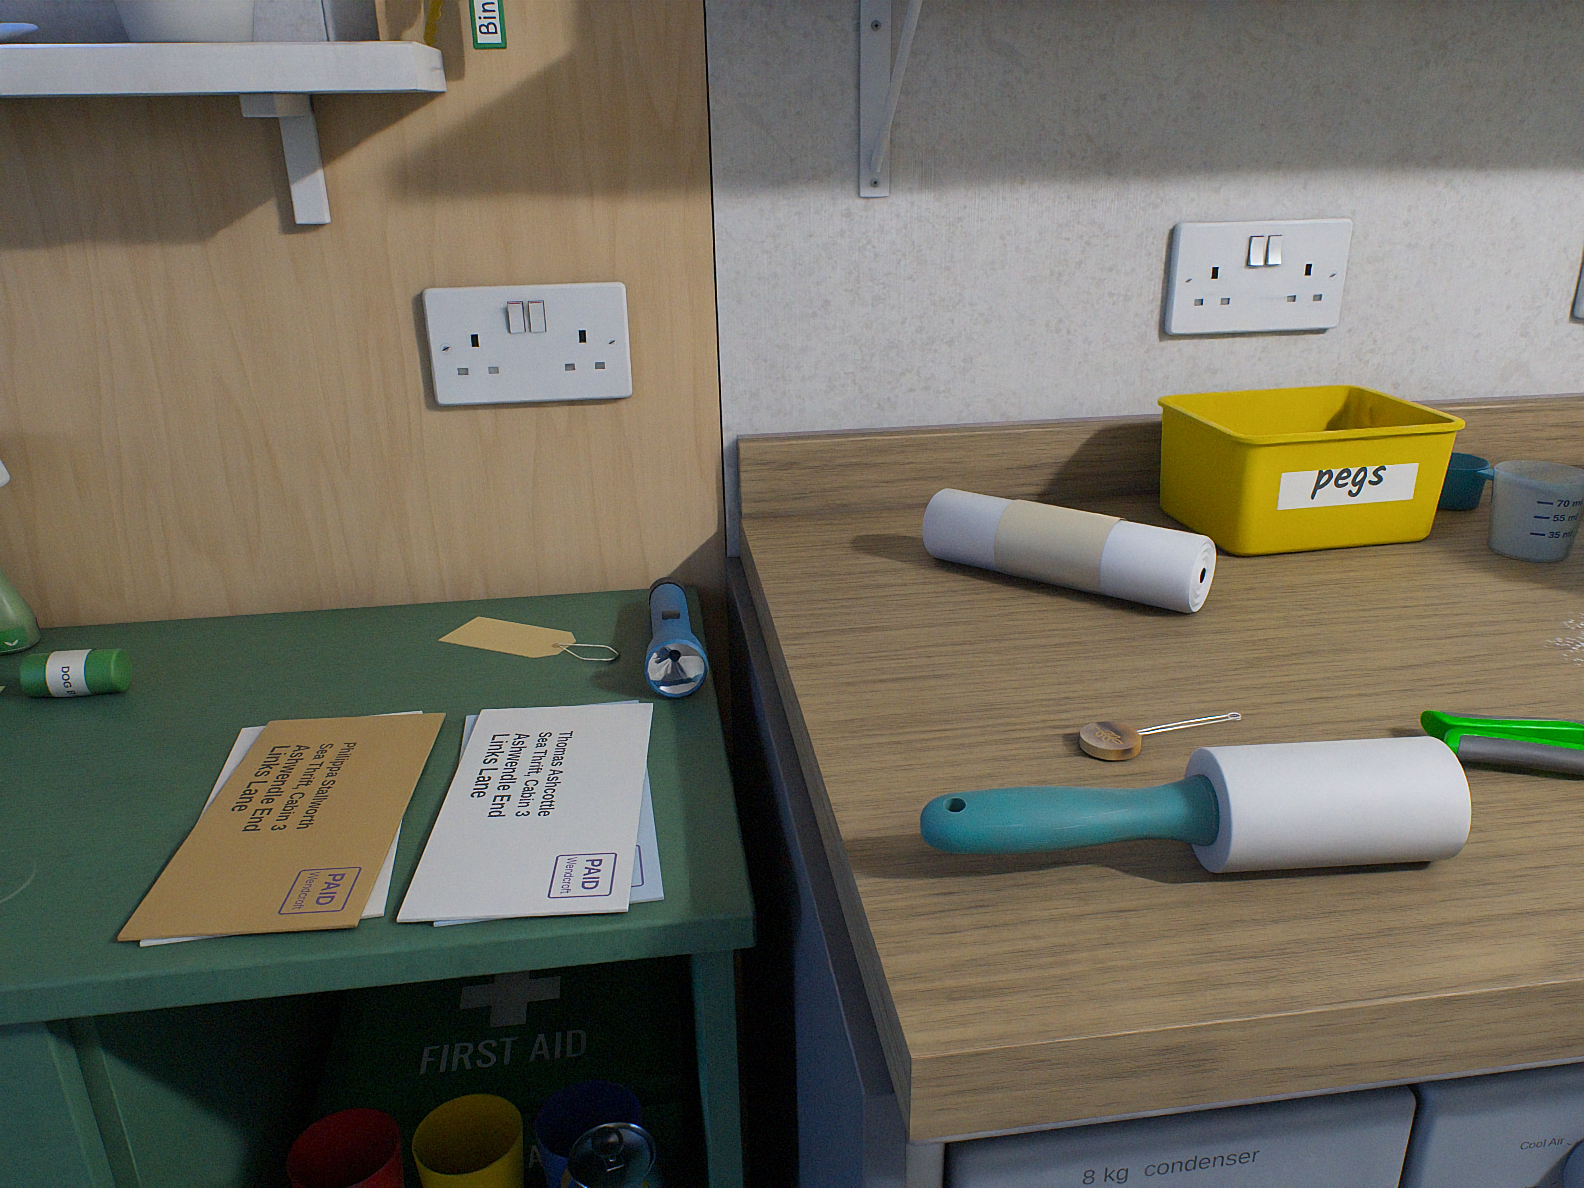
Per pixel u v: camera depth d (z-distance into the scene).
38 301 0.860
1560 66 0.953
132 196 0.844
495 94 0.853
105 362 0.881
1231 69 0.918
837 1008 0.510
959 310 0.956
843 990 0.511
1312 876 0.515
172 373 0.890
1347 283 0.994
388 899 0.611
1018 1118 0.439
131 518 0.924
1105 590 0.792
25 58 0.686
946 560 0.876
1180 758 0.609
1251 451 0.837
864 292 0.940
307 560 0.955
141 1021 0.657
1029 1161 0.494
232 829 0.663
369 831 0.659
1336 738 0.626
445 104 0.851
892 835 0.549
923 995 0.450
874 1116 0.462
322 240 0.872
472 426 0.935
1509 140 0.969
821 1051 0.575
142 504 0.921
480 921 0.593
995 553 0.825
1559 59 0.951
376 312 0.895
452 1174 0.815
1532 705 0.656
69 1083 0.596
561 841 0.648
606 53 0.854
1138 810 0.505
